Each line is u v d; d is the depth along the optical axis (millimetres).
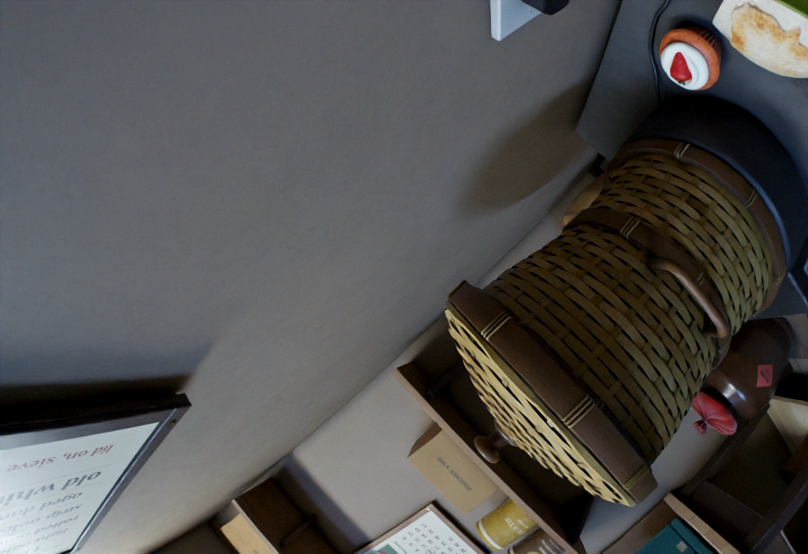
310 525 1367
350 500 1374
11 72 55
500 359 282
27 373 135
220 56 123
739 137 264
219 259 233
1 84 54
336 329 563
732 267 268
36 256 108
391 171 317
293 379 602
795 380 1006
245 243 243
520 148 521
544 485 1245
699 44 233
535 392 264
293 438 1170
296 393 695
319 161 236
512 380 270
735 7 147
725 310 273
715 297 266
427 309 1043
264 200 225
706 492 957
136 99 107
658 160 328
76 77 78
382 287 569
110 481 281
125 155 122
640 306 277
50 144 86
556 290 314
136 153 126
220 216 203
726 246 269
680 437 1157
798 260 266
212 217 198
